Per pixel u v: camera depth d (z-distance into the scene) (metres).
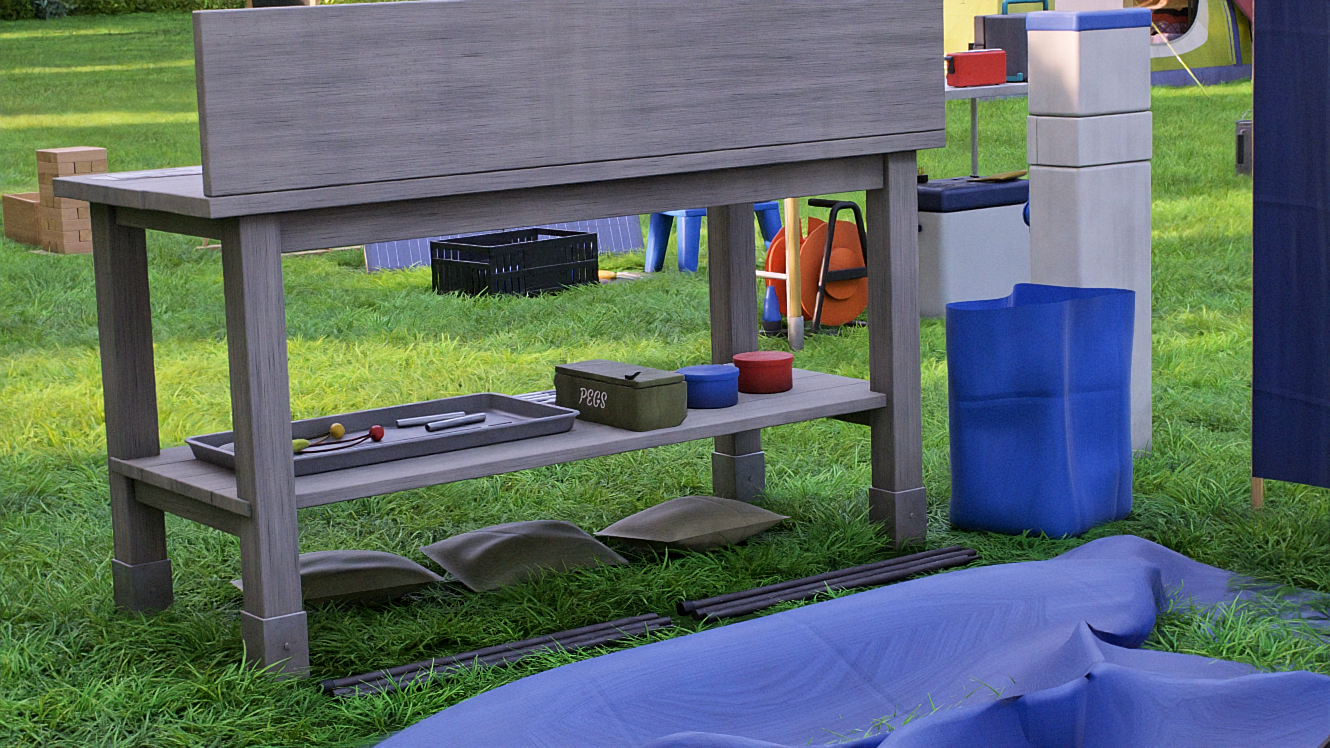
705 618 4.246
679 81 4.360
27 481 5.583
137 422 4.388
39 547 4.971
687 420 4.575
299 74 3.929
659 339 7.261
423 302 8.119
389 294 8.459
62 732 3.762
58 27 49.159
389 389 6.573
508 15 4.141
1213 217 9.734
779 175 4.557
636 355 7.053
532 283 8.402
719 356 5.179
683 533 4.716
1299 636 4.053
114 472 4.418
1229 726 3.356
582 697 3.378
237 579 4.599
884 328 4.756
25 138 16.641
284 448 4.008
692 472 5.512
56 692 3.966
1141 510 5.004
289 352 7.269
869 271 4.770
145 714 3.818
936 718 3.157
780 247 7.472
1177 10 19.496
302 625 4.058
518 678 4.019
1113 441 4.920
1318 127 4.726
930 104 4.705
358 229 4.060
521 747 3.225
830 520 4.869
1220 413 5.875
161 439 6.023
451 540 4.658
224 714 3.845
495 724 3.246
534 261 8.398
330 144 3.974
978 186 7.650
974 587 3.850
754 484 5.212
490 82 4.135
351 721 3.819
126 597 4.433
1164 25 19.357
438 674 4.013
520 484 5.257
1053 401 4.802
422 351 7.089
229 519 4.110
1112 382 4.914
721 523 4.788
